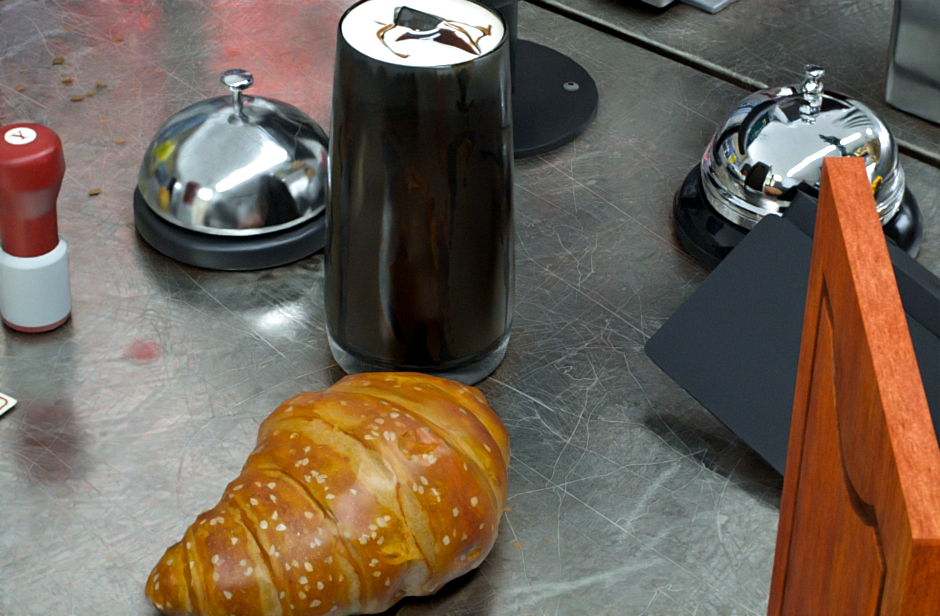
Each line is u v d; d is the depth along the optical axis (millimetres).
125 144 1015
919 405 535
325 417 778
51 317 899
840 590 585
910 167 1014
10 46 1083
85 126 1026
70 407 865
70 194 982
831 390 605
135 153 1009
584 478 839
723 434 861
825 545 609
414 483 762
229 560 756
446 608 783
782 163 922
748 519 823
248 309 918
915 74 1036
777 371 846
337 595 757
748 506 828
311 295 926
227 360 891
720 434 861
